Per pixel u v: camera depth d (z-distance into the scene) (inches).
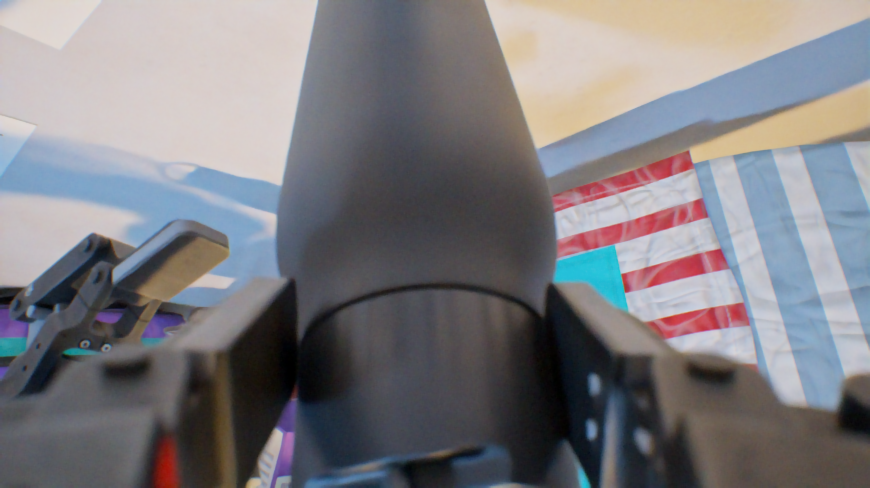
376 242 3.93
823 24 18.04
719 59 19.49
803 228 17.01
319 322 3.87
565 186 29.20
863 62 20.37
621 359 2.57
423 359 3.28
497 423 3.07
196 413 2.34
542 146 24.67
